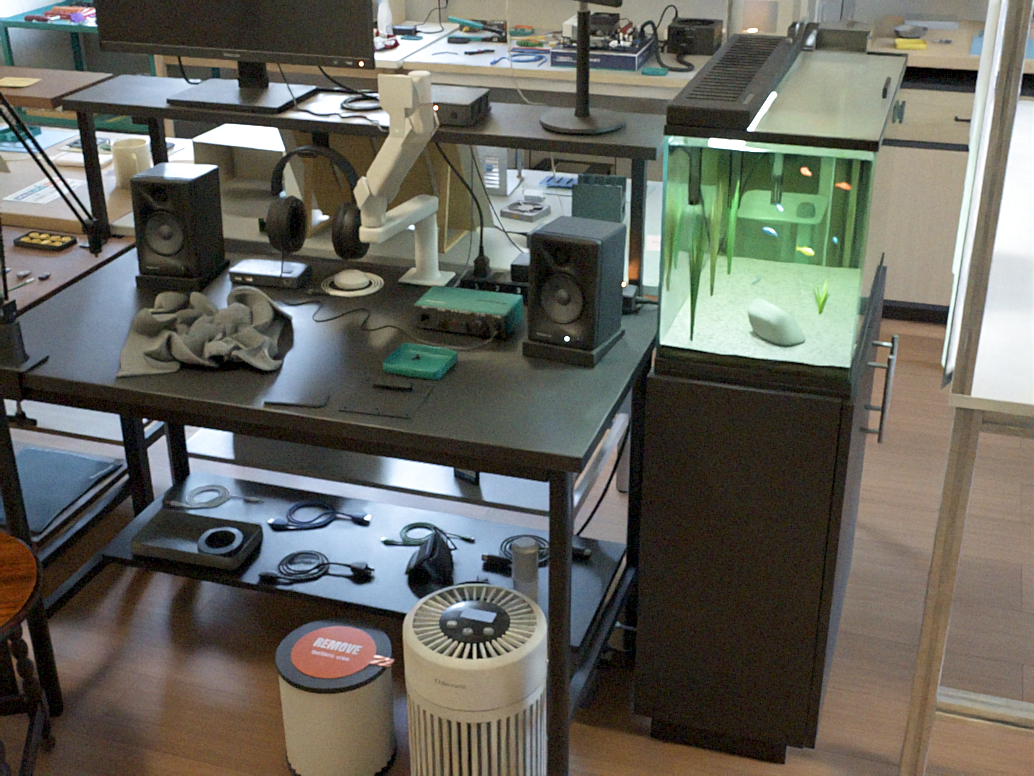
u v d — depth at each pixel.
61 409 3.225
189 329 2.244
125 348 2.256
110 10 2.400
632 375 2.169
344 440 2.081
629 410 3.213
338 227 2.334
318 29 2.288
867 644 2.764
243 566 2.591
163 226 2.473
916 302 4.204
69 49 5.305
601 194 2.724
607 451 3.056
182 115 2.363
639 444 2.511
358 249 2.357
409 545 2.654
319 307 2.417
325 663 2.349
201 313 2.310
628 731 2.530
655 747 2.489
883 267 2.619
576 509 2.843
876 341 2.413
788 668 2.330
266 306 2.313
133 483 2.925
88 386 2.154
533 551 2.351
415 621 2.257
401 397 2.087
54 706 2.565
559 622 2.089
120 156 2.969
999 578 2.975
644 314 2.384
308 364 2.206
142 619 2.863
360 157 2.638
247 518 2.750
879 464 3.441
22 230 2.816
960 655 2.729
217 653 2.755
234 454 3.016
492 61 4.189
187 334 2.193
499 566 2.584
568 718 2.183
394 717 2.571
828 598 2.247
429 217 2.474
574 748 2.489
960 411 2.035
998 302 2.337
